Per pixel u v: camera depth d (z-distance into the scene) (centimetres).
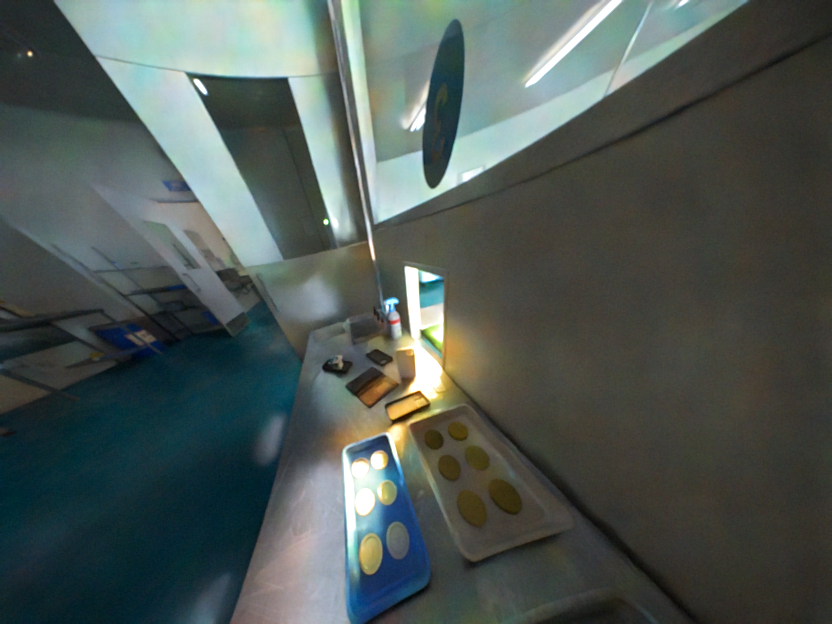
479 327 48.0
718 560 27.3
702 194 19.9
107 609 103.9
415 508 40.5
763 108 18.2
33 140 313.7
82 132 312.9
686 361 22.5
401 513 40.0
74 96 280.3
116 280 385.4
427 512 39.7
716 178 19.5
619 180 23.1
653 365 24.1
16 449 213.1
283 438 152.6
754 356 20.1
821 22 16.9
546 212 28.8
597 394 29.3
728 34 18.8
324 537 40.0
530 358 36.9
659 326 22.9
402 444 52.1
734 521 24.9
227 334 410.6
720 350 21.0
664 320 22.6
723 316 20.4
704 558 28.2
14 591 121.3
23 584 122.4
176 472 149.9
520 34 326.7
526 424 43.4
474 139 593.5
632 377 25.8
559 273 28.9
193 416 199.9
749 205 18.8
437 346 88.9
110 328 340.8
